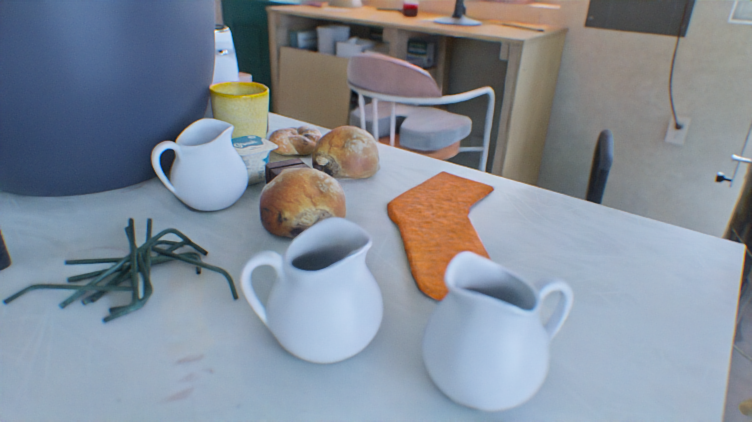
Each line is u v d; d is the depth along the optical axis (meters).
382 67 1.670
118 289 0.431
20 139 0.544
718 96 2.042
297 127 0.843
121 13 0.526
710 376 0.398
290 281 0.365
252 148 0.664
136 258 0.469
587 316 0.460
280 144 0.781
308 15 2.390
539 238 0.586
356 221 0.605
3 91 0.509
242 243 0.549
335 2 2.647
